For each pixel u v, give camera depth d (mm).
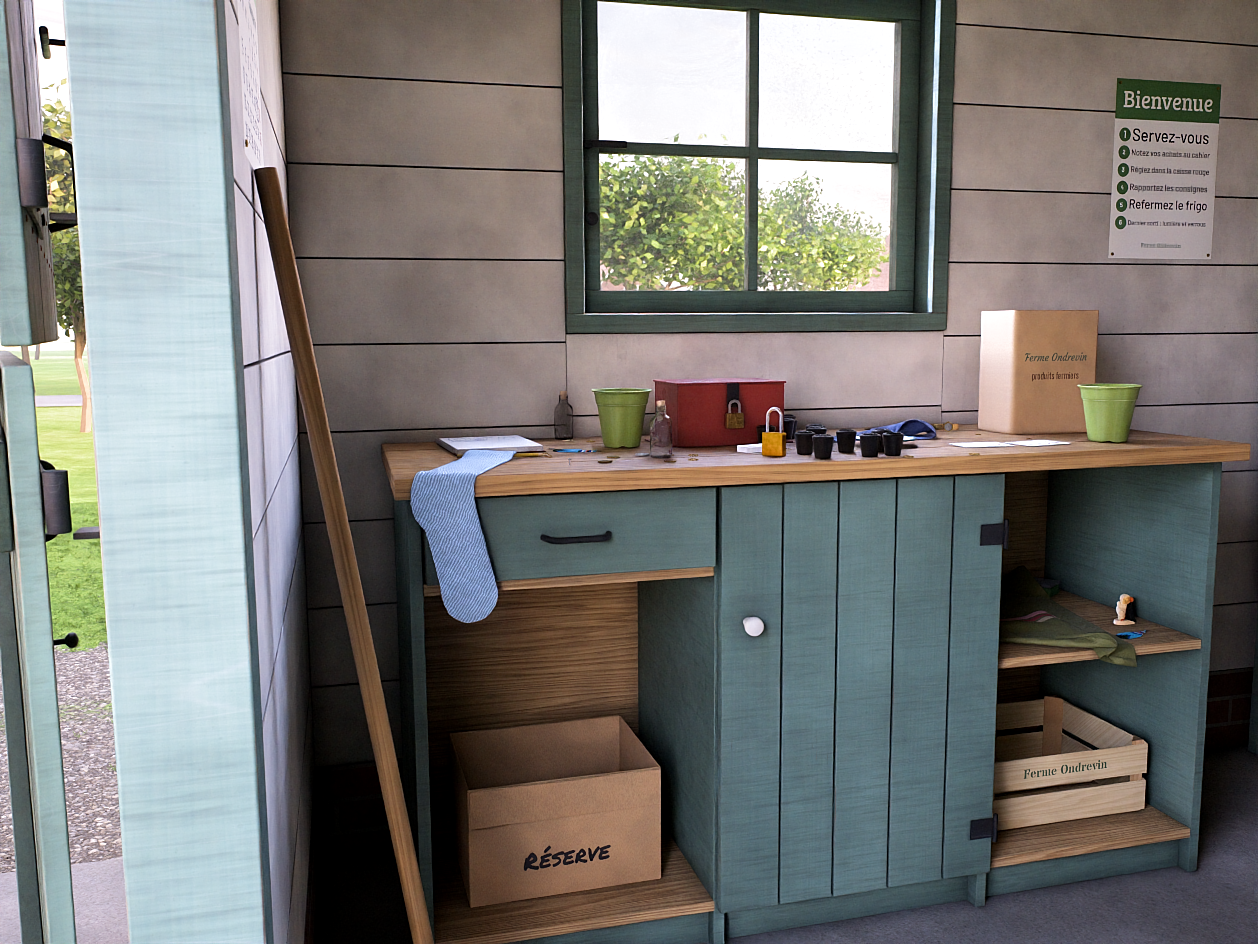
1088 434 2121
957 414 2521
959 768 2001
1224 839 2342
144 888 904
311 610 2189
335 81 2080
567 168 2203
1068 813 2213
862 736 1939
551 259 2231
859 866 1970
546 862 1937
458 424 2221
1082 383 2292
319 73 2071
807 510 1858
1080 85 2501
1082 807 2220
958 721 1988
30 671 890
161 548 875
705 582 1898
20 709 1382
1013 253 2508
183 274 855
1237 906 2071
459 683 2272
